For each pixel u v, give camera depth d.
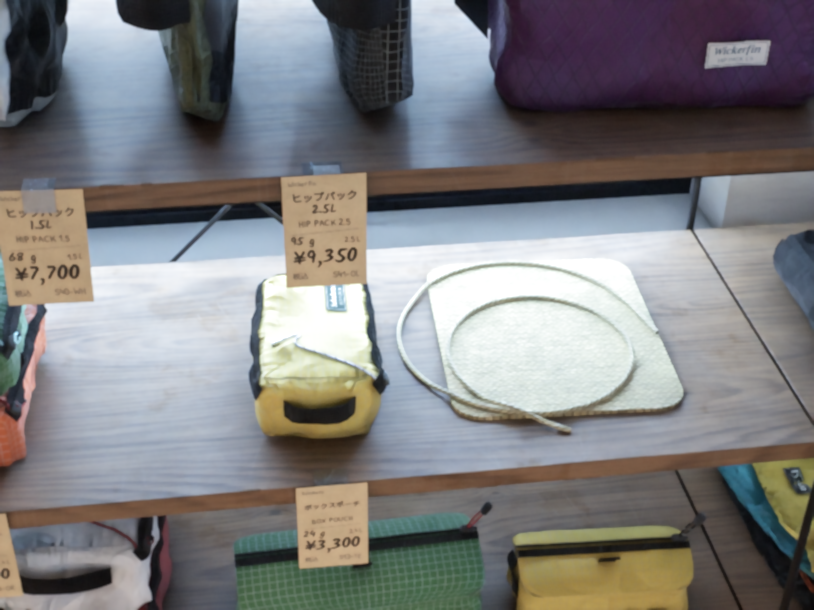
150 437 1.009
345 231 0.838
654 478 1.376
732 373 1.090
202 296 1.174
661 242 1.267
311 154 0.837
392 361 1.097
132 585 1.066
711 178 1.360
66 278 0.829
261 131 0.863
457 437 1.015
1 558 0.958
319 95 0.912
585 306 1.157
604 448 1.007
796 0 0.860
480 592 1.236
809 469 1.349
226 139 0.853
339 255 0.848
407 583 1.131
